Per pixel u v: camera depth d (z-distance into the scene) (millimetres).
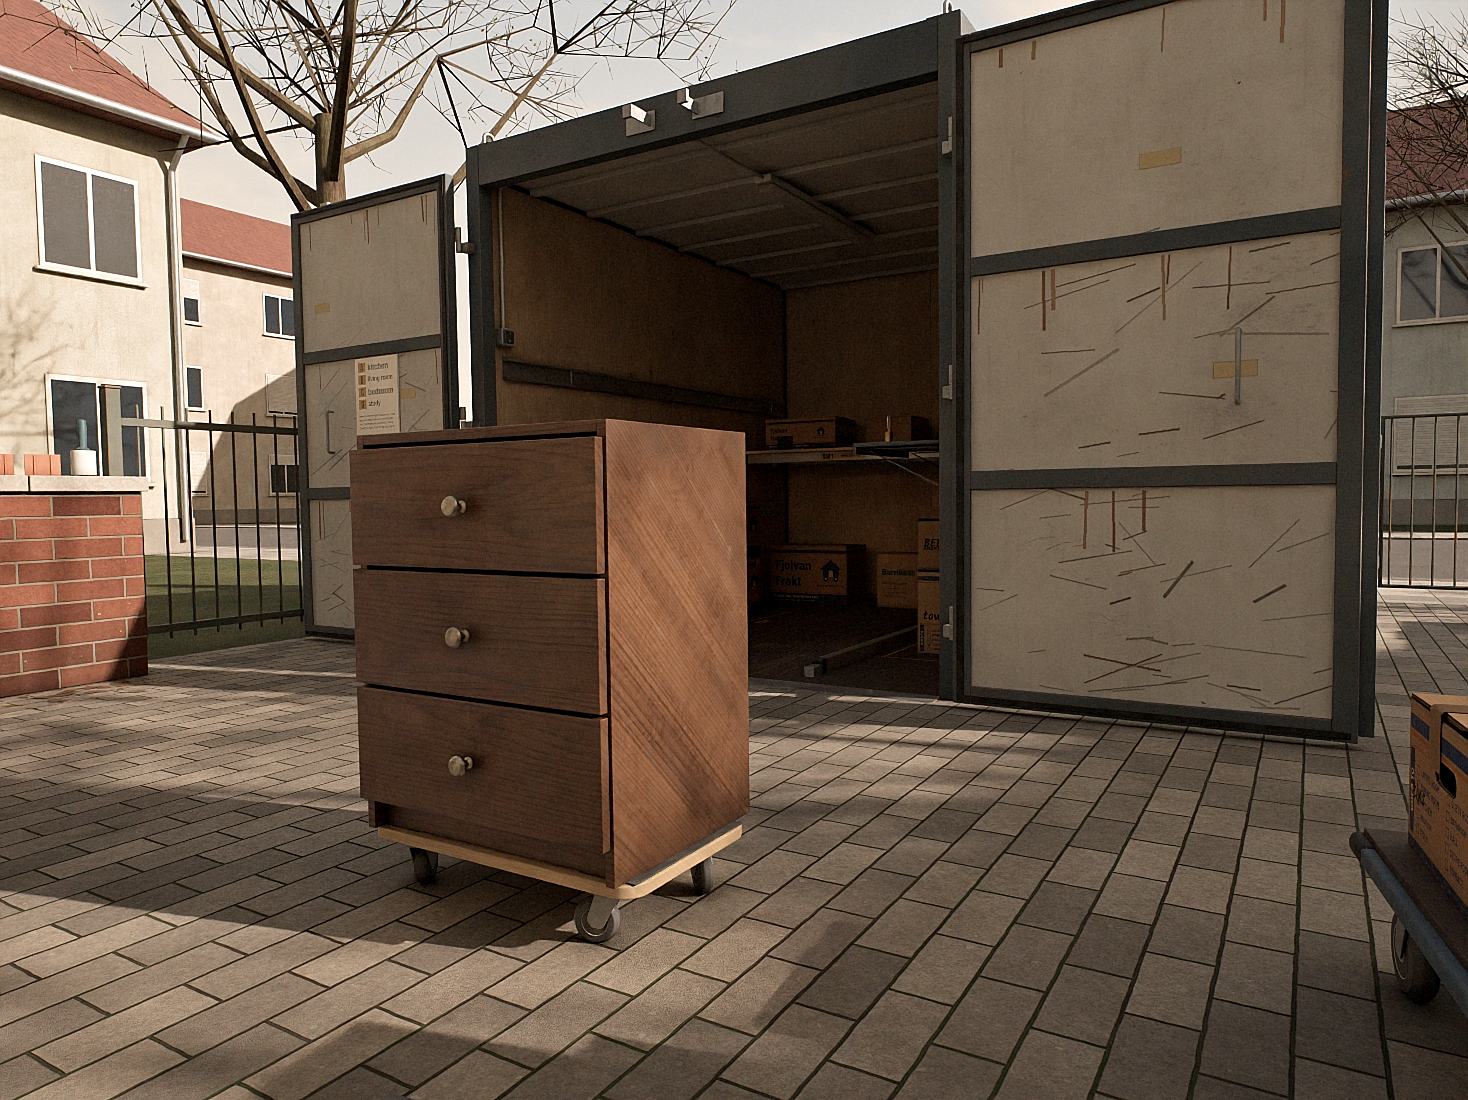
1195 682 2780
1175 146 2740
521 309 4568
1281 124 2603
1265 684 2688
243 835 2030
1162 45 2744
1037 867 1802
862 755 2594
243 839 2006
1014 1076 1156
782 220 5163
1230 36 2656
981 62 3013
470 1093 1137
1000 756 2567
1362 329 2520
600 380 5077
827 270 6320
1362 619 2595
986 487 3057
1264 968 1410
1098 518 2897
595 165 4275
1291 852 1860
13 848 1970
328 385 4748
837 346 6613
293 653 4475
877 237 5473
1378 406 2553
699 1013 1307
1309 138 2571
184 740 2853
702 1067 1183
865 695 3364
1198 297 2728
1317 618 2615
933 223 5256
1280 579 2656
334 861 1876
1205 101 2695
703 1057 1204
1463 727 1131
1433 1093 1114
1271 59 2608
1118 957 1449
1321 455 2592
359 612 1670
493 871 1816
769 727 2922
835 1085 1143
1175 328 2763
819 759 2560
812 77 3428
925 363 6293
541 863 1541
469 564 1524
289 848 1950
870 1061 1191
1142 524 2834
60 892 1743
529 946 1509
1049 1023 1271
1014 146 2973
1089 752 2595
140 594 3930
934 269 6299
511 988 1380
